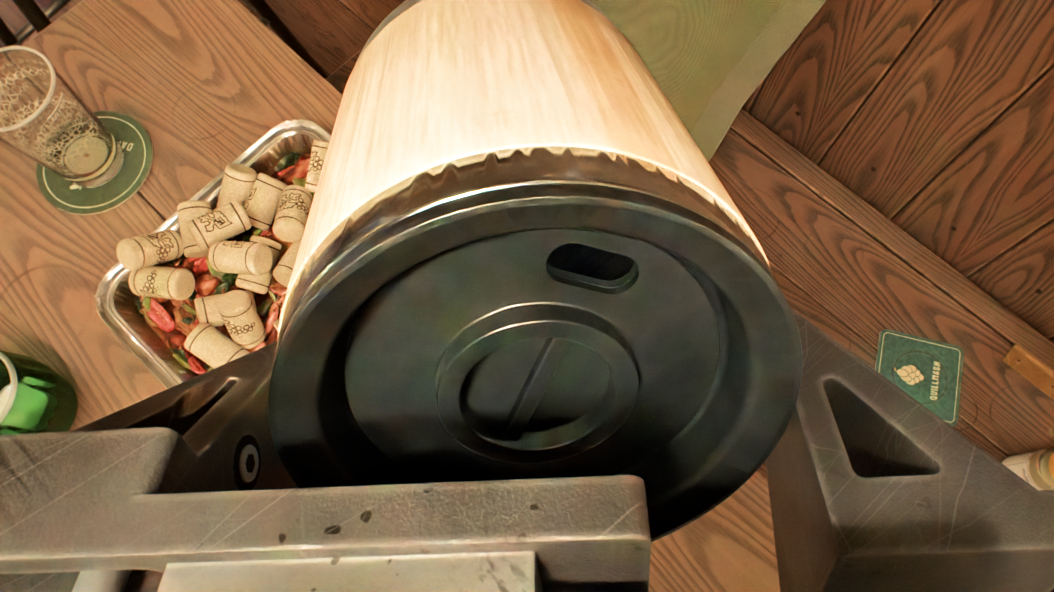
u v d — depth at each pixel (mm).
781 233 886
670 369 118
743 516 502
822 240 882
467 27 132
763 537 497
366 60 150
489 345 105
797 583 117
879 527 97
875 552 94
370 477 121
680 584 489
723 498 125
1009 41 648
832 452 105
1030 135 693
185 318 527
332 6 1550
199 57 626
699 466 124
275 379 98
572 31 134
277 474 116
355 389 113
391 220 88
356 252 88
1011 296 840
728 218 98
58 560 78
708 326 112
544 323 104
